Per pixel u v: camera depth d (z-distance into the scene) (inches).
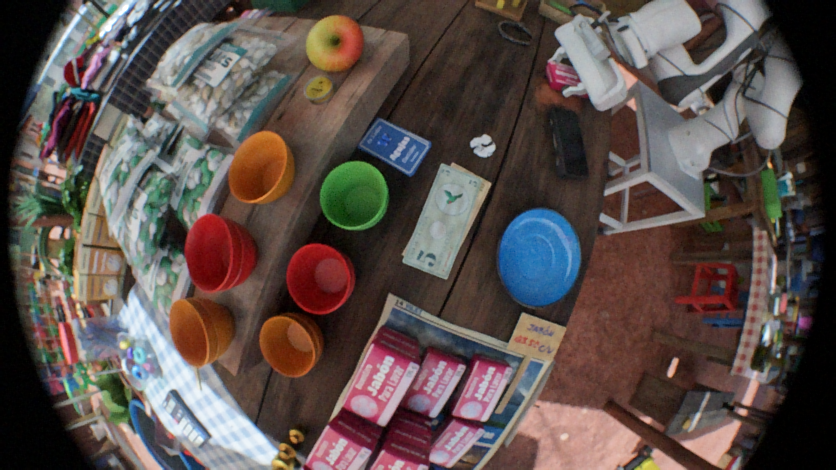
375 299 12.29
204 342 7.83
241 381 11.11
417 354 9.76
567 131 13.04
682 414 16.90
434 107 14.19
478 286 12.43
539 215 12.45
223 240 8.91
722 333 33.89
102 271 8.96
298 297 10.03
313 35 8.34
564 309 12.15
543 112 14.30
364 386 8.38
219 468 8.90
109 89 14.92
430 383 10.43
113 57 12.56
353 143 13.00
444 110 14.16
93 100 12.57
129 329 10.93
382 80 12.35
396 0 16.40
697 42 26.47
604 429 32.32
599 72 11.07
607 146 14.00
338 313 12.13
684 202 17.05
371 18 15.88
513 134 14.00
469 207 13.08
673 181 16.65
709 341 34.01
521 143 13.85
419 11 16.05
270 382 11.22
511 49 15.31
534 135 13.96
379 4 16.29
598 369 35.67
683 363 33.81
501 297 12.32
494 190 13.33
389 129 13.70
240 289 9.41
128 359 8.69
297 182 10.28
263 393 11.07
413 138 13.60
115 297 10.54
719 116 9.65
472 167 13.52
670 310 37.15
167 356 10.91
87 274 7.17
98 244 8.45
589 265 39.53
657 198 42.10
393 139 13.59
